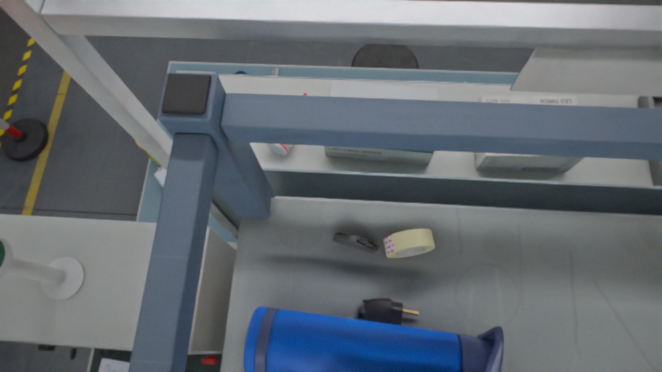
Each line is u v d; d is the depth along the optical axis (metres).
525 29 0.402
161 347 0.297
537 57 0.484
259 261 0.555
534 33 0.406
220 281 0.838
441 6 0.412
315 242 0.560
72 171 2.520
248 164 0.450
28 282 0.740
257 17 0.417
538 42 0.417
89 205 2.451
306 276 0.547
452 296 0.532
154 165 1.656
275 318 0.475
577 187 0.766
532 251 0.545
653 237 0.544
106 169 2.515
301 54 2.704
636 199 0.801
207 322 0.773
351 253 0.554
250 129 0.350
